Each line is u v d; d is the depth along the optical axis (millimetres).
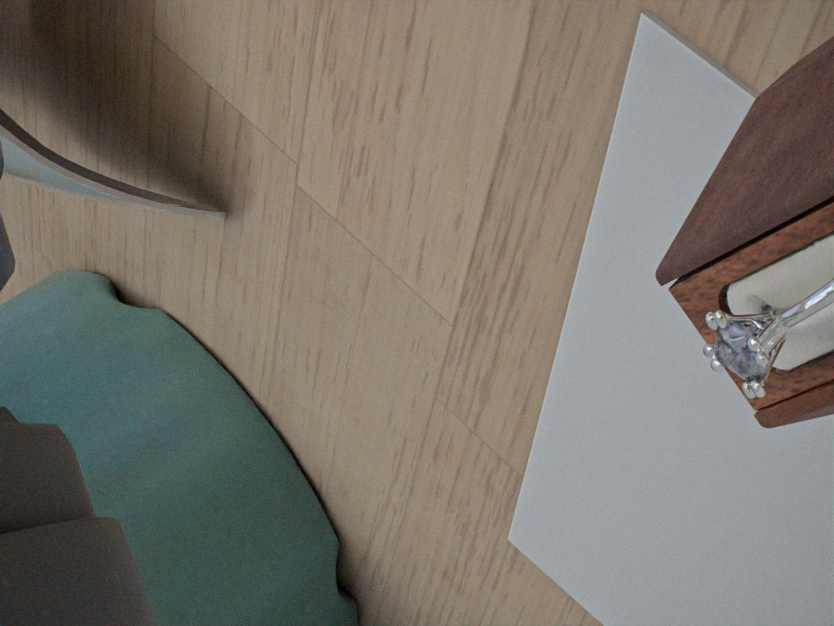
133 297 475
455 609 441
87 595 57
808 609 335
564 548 386
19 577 54
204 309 449
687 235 197
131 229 455
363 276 387
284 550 452
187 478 441
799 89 189
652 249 312
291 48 360
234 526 444
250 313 433
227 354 454
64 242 488
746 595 347
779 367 194
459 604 438
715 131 285
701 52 279
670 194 301
